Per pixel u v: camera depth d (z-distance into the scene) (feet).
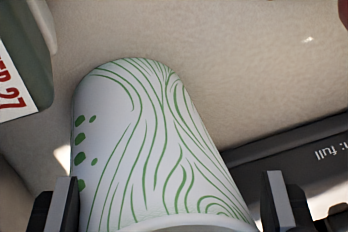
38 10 0.895
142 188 0.847
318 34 1.122
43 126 1.143
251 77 1.155
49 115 1.130
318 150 1.183
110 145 0.929
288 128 1.248
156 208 0.817
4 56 0.779
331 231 1.197
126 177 0.870
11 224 1.048
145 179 0.859
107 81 1.043
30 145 1.164
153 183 0.852
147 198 0.832
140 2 1.023
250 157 1.213
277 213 0.785
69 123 1.148
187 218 0.795
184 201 0.828
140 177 0.863
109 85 1.033
